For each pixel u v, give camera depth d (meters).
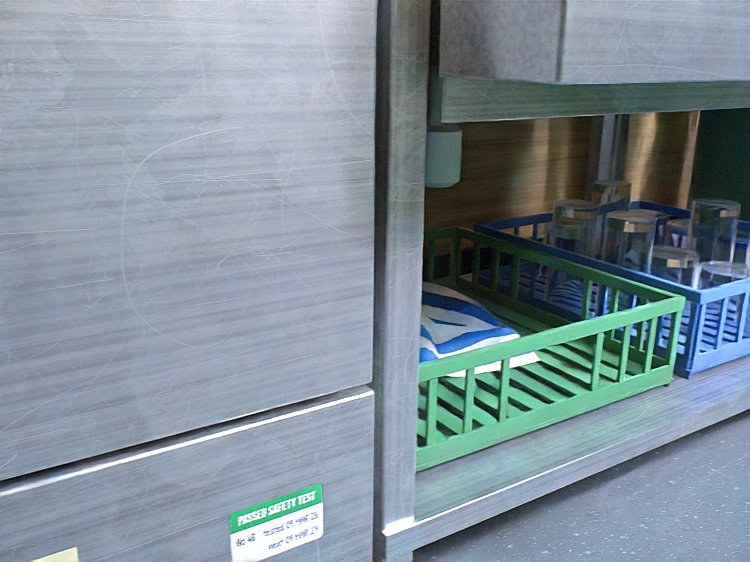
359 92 0.454
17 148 0.359
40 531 0.418
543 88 0.535
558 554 0.790
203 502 0.472
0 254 0.367
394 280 0.525
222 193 0.422
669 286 0.862
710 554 0.793
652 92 0.602
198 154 0.409
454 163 0.982
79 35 0.361
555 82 0.397
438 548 0.797
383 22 0.477
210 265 0.430
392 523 0.588
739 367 0.900
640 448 0.745
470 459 0.690
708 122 1.323
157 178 0.400
